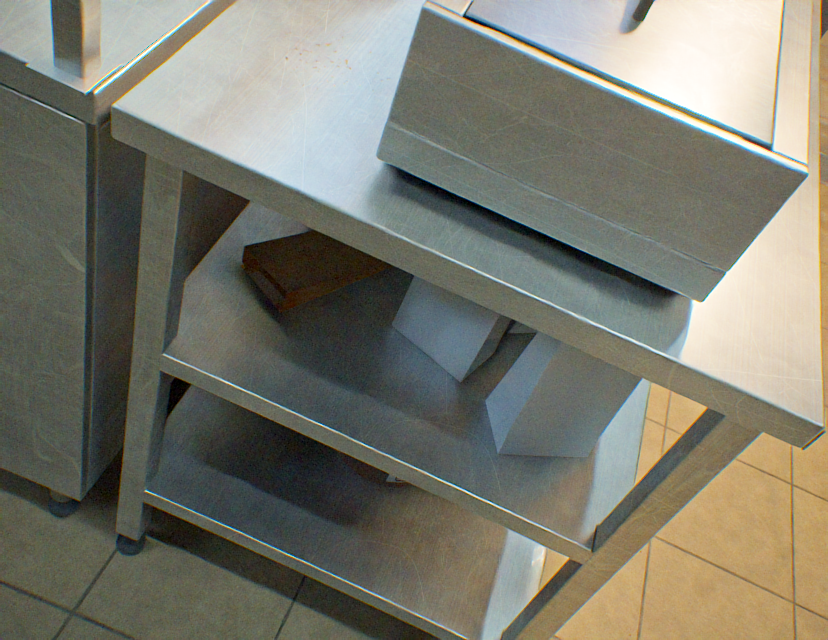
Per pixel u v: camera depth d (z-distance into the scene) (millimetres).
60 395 1147
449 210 824
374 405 1086
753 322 842
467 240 802
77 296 995
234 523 1288
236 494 1319
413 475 1051
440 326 1133
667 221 765
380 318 1188
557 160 758
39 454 1269
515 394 1090
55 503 1444
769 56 814
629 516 971
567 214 792
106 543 1443
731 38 818
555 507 1064
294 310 1153
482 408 1134
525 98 729
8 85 814
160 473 1307
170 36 883
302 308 1159
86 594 1386
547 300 779
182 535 1486
